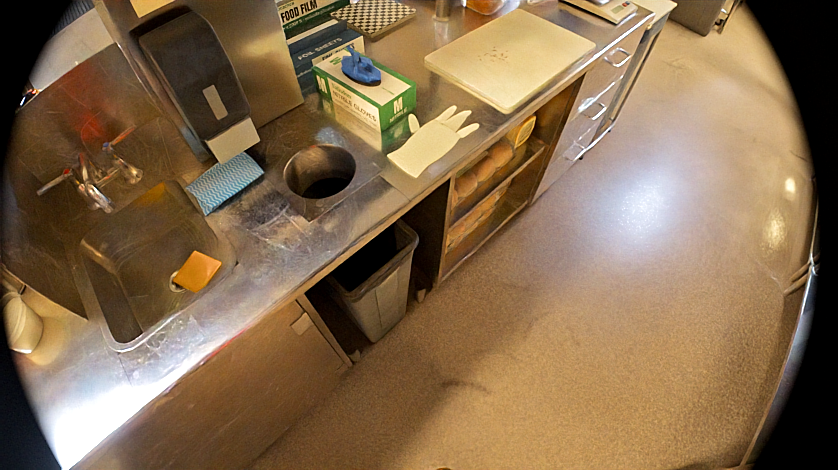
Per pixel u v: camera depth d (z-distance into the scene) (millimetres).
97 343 587
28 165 716
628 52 1268
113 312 663
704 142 2095
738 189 1894
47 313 616
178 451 725
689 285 1593
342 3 1175
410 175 773
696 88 2396
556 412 1337
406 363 1452
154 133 874
